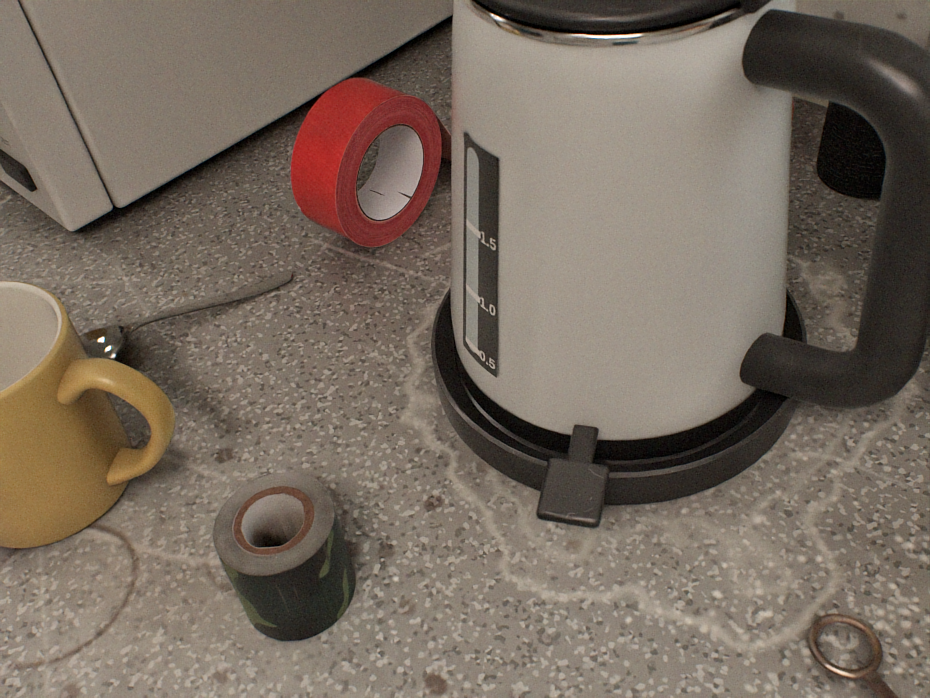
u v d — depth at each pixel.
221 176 0.656
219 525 0.397
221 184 0.650
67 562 0.454
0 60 0.528
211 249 0.603
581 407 0.420
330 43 0.676
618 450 0.434
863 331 0.367
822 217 0.569
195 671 0.410
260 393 0.515
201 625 0.424
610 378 0.407
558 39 0.323
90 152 0.589
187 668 0.411
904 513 0.430
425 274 0.568
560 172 0.353
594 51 0.322
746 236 0.381
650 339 0.394
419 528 0.447
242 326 0.552
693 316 0.391
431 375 0.512
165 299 0.574
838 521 0.430
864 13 0.599
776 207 0.391
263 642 0.415
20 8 0.525
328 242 0.597
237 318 0.557
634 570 0.422
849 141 0.557
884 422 0.465
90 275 0.596
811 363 0.401
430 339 0.531
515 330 0.412
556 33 0.322
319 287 0.569
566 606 0.413
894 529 0.425
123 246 0.613
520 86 0.341
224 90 0.631
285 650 0.412
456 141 0.395
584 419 0.424
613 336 0.393
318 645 0.412
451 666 0.400
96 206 0.604
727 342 0.408
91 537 0.462
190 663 0.412
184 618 0.427
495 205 0.380
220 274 0.586
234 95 0.638
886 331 0.357
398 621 0.416
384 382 0.512
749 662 0.390
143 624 0.427
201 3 0.594
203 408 0.511
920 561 0.414
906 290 0.342
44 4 0.530
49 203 0.594
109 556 0.453
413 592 0.424
